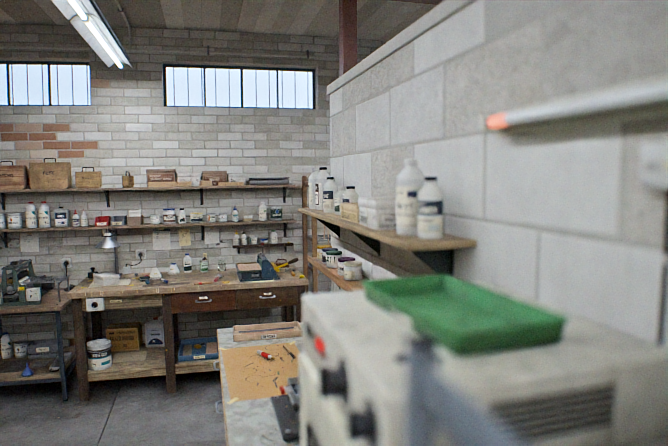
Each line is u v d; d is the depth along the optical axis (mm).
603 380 661
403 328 851
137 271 4377
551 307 968
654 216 778
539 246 1069
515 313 872
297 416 1595
